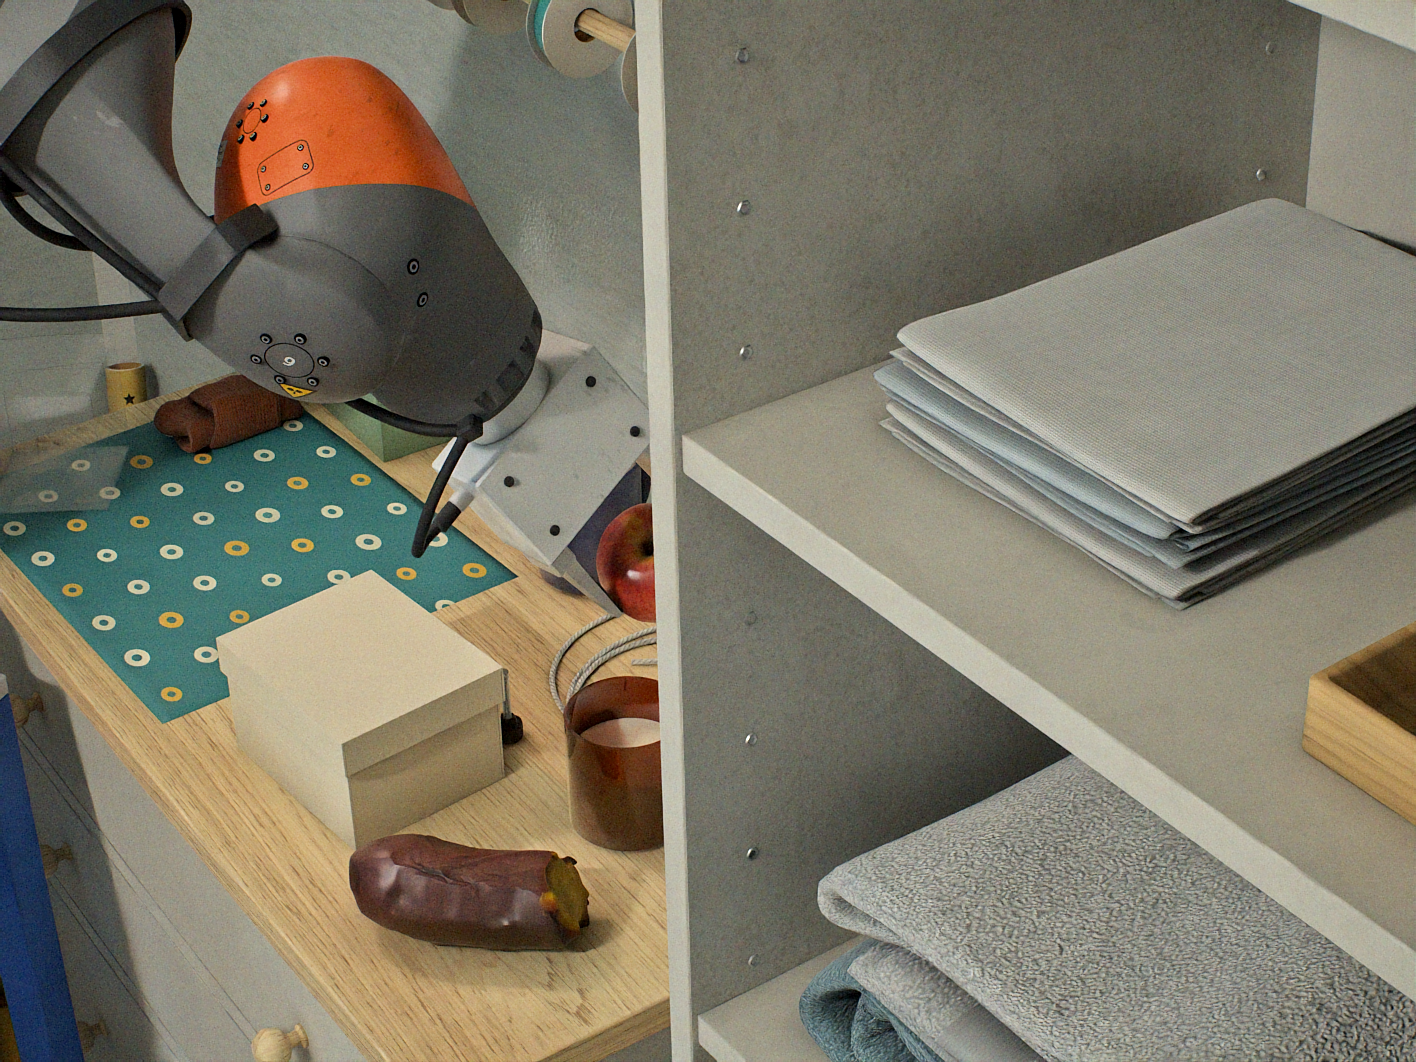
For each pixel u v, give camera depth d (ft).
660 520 3.560
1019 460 3.218
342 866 5.206
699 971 3.948
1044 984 3.481
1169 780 2.775
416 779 5.281
